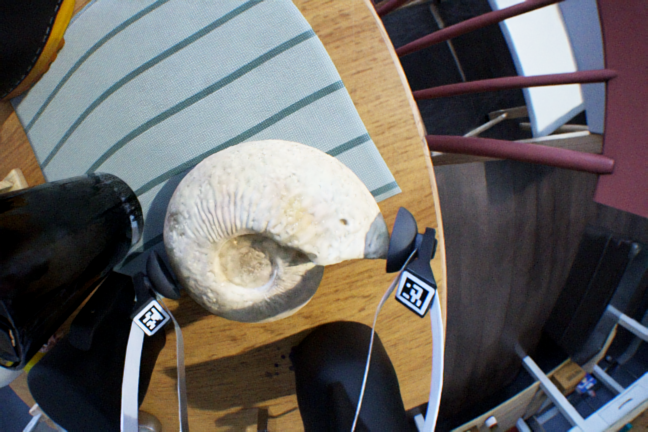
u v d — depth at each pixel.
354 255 0.129
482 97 0.627
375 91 0.143
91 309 0.160
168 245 0.176
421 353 0.200
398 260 0.117
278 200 0.132
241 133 0.169
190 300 0.220
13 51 0.127
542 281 0.752
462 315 0.917
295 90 0.153
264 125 0.165
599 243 0.475
